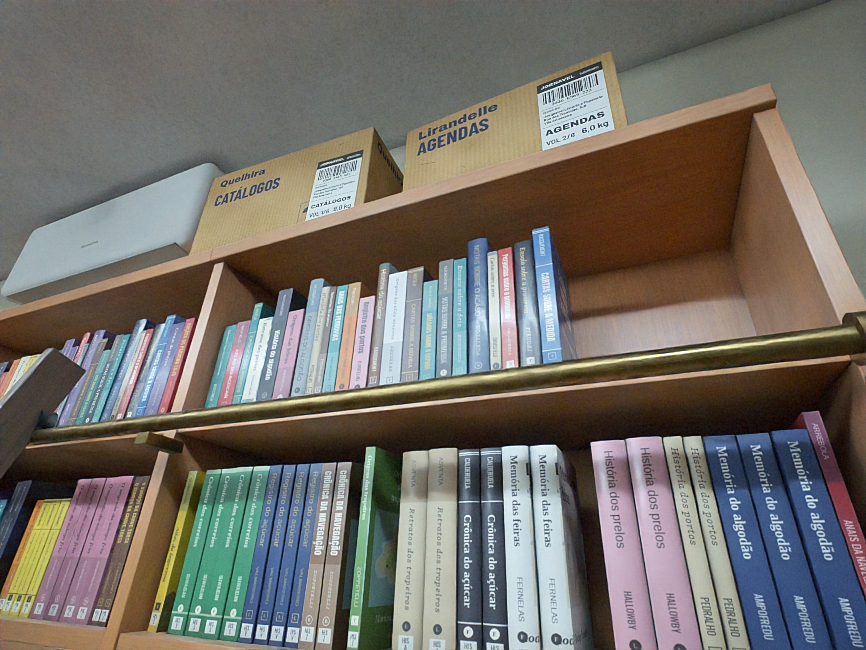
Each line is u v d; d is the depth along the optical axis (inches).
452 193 28.12
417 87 45.52
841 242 29.55
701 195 27.61
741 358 15.74
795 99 35.14
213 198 39.73
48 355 31.96
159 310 42.31
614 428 25.44
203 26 41.00
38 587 29.78
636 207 28.68
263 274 36.56
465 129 31.46
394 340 27.15
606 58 28.36
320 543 23.32
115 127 50.84
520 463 21.09
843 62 34.88
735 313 29.78
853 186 30.73
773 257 23.35
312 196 34.70
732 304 30.09
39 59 44.19
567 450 30.18
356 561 22.34
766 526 16.82
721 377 18.65
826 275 18.27
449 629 19.33
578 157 25.41
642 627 16.99
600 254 32.95
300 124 49.74
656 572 17.38
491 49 41.99
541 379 18.17
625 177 26.56
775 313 24.55
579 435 26.91
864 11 36.04
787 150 21.14
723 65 39.14
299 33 41.28
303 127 50.07
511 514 20.29
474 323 25.49
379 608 22.57
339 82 45.31
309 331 30.28
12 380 42.79
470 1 38.53
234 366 31.65
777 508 16.91
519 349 23.87
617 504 18.99
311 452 33.08
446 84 45.14
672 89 40.19
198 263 35.59
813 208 19.58
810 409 21.69
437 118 48.55
